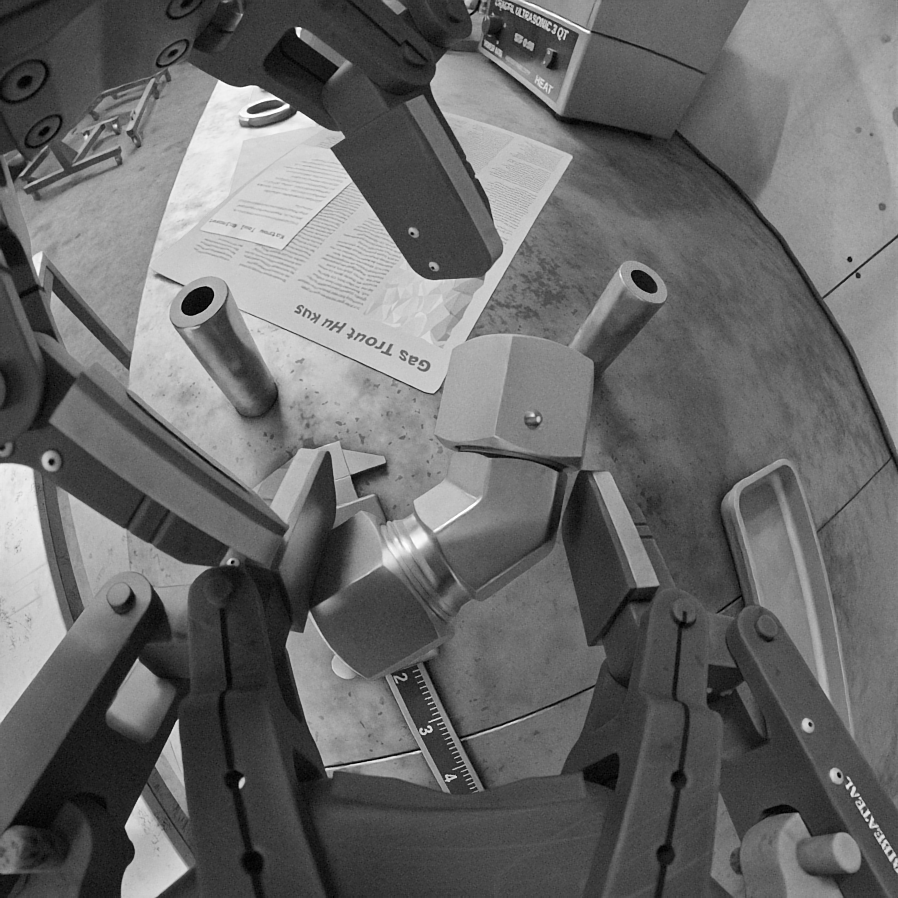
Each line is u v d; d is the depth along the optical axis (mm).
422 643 77
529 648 148
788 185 289
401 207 67
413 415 177
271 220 210
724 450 195
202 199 216
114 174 1473
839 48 157
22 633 194
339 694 131
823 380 243
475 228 64
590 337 162
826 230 267
